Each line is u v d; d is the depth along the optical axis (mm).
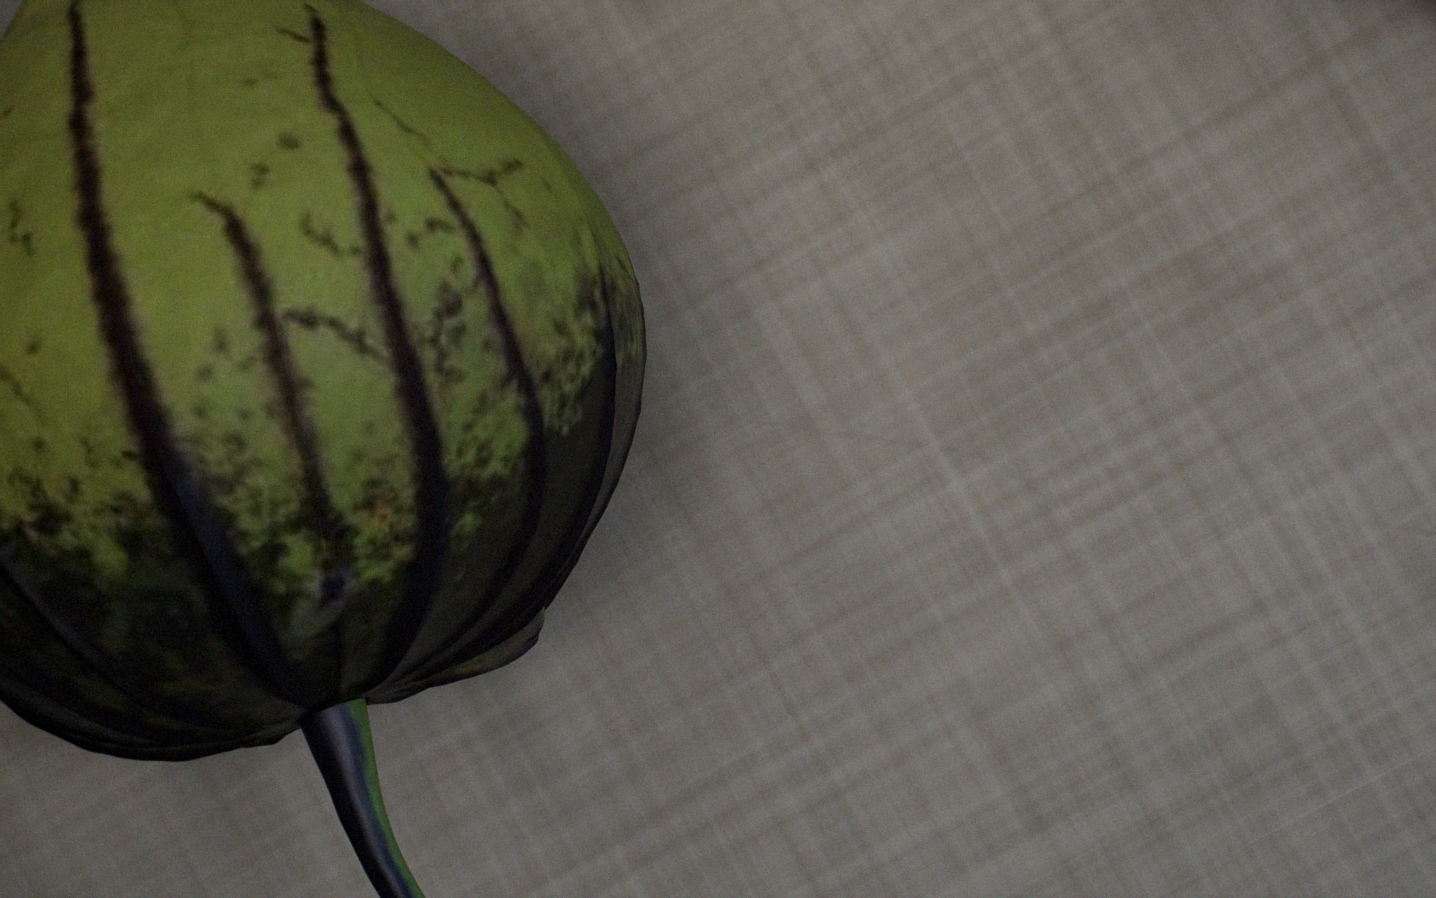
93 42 184
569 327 183
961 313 213
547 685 217
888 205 213
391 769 218
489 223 180
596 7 216
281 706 187
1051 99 212
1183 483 211
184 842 220
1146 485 211
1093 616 212
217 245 174
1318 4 209
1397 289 209
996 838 213
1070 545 212
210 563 175
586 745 216
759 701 215
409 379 175
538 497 184
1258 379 210
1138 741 211
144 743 191
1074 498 212
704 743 215
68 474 174
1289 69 210
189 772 220
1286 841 210
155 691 181
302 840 219
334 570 177
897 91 213
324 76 181
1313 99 209
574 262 185
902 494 213
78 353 173
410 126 181
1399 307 209
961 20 212
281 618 178
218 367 173
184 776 220
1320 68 209
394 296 175
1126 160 211
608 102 215
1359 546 209
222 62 182
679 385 215
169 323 173
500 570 186
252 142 177
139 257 174
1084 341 212
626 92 215
